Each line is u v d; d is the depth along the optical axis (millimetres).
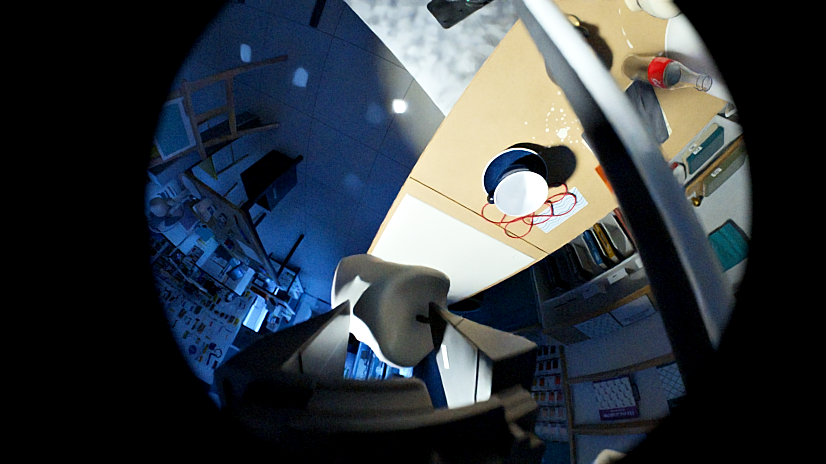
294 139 1192
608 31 183
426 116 1080
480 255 642
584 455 550
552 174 406
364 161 1323
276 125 1062
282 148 1246
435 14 257
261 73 800
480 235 569
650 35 157
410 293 106
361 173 1399
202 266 2590
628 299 844
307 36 697
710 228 642
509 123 340
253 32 589
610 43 196
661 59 133
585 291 1280
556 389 1110
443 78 358
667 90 211
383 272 113
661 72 139
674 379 442
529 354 51
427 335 113
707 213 692
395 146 1231
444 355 80
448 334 79
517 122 336
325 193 1571
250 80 816
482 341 61
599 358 1016
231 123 664
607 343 1036
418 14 263
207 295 2937
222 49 592
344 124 1123
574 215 486
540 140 355
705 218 695
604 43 200
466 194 468
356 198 1584
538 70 263
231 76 499
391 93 986
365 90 969
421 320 106
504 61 262
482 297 1773
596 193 426
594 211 469
